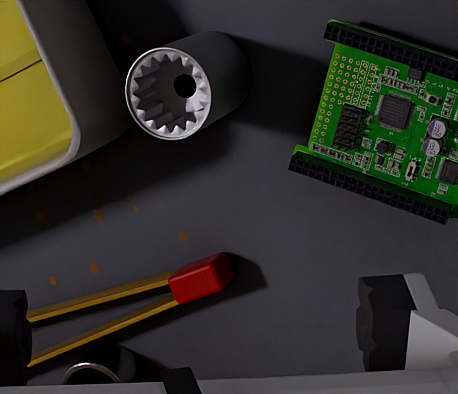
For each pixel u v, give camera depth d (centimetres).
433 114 33.5
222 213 38.6
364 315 22.3
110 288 41.0
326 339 38.8
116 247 40.7
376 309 20.8
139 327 41.5
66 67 34.5
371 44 32.7
